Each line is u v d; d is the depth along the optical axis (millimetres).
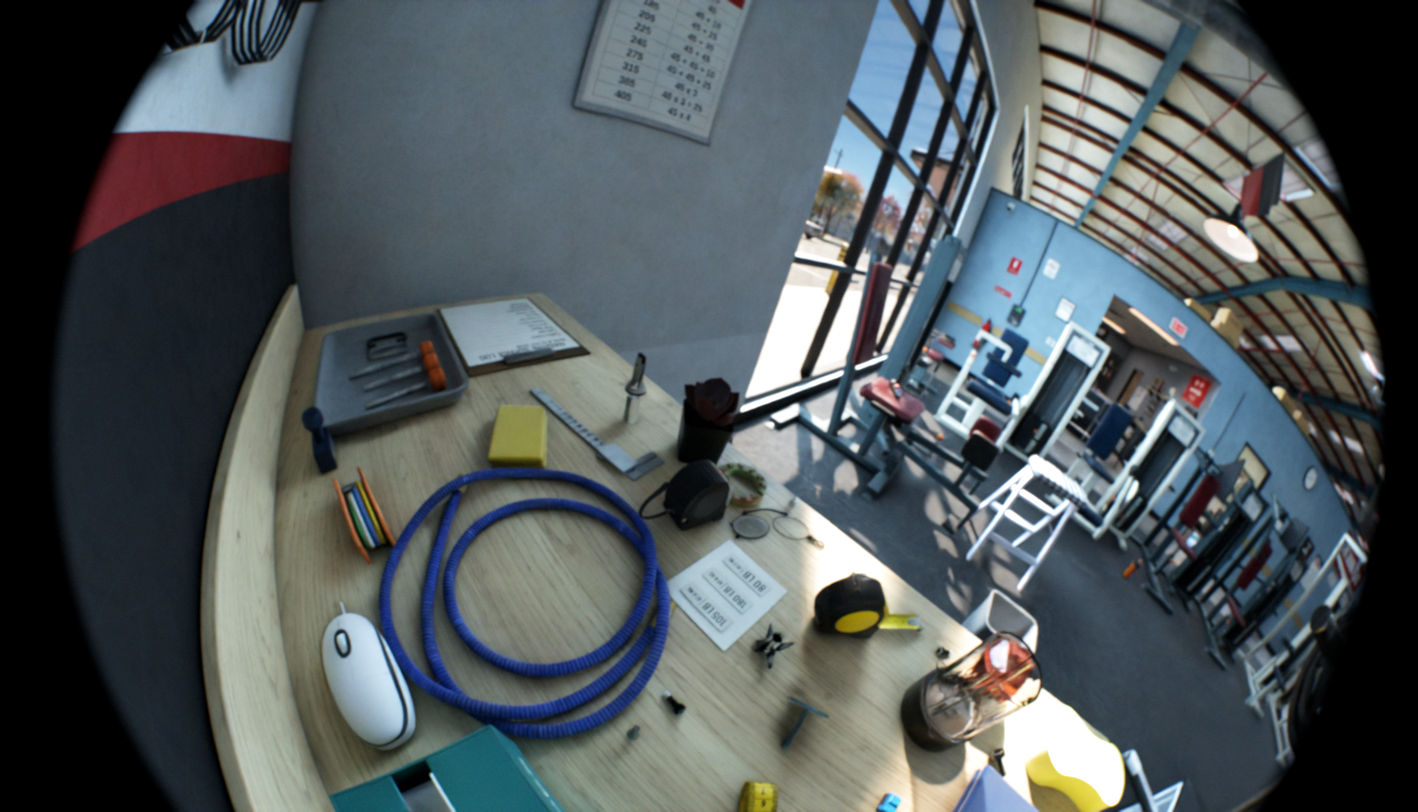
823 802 194
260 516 185
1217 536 1557
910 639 341
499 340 616
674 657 281
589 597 305
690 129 954
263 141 181
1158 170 3641
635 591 324
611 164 879
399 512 298
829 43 1026
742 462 527
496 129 617
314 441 281
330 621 185
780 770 215
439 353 530
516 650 244
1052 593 1678
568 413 505
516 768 125
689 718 240
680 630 304
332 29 202
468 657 223
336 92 306
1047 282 4096
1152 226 5627
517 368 567
